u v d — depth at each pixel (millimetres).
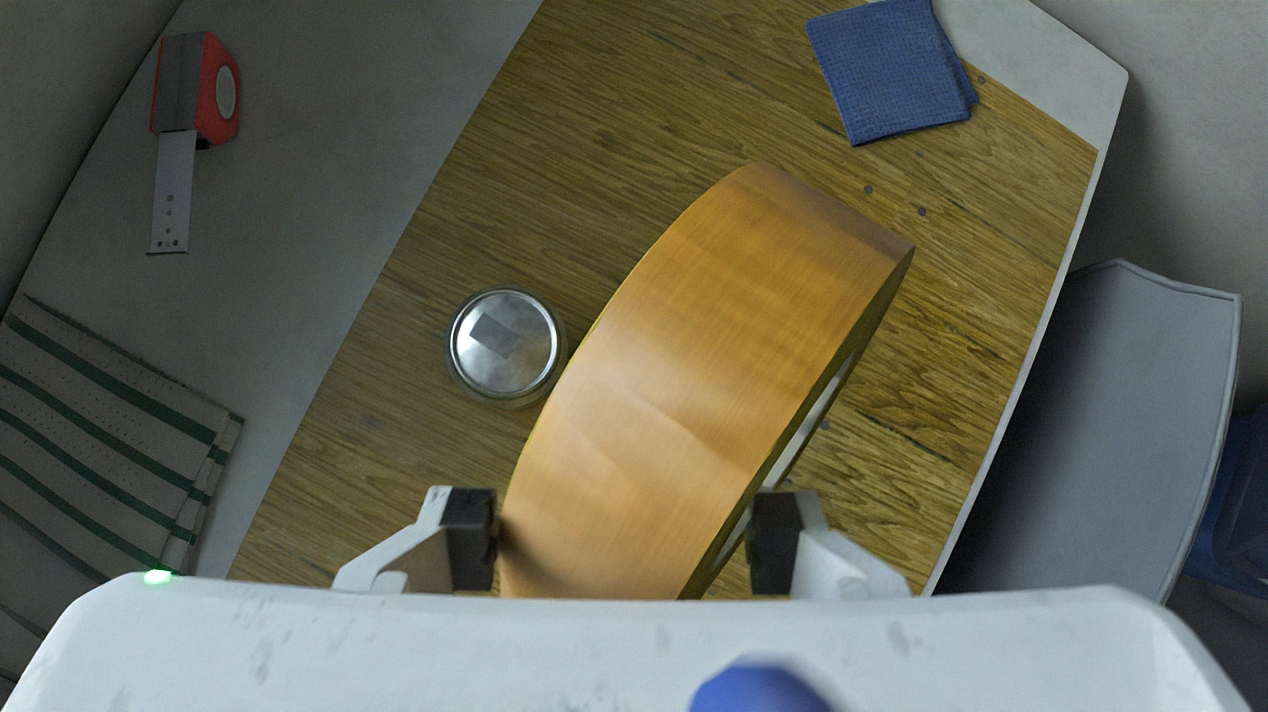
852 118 551
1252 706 1347
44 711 98
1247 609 1245
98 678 106
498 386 409
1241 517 930
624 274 540
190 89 456
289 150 526
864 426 549
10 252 480
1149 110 667
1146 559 524
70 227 506
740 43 561
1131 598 126
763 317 150
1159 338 592
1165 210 794
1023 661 115
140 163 514
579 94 547
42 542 466
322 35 534
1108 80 595
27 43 402
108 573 470
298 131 528
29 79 419
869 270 159
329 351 519
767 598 533
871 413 550
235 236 518
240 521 504
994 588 656
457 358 408
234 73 503
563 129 544
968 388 559
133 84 518
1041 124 582
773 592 170
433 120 537
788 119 560
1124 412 610
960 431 556
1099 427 633
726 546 216
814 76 565
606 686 113
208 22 527
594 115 547
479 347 409
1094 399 651
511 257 534
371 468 514
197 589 127
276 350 515
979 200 571
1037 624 122
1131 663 112
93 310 504
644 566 154
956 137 573
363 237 527
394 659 116
